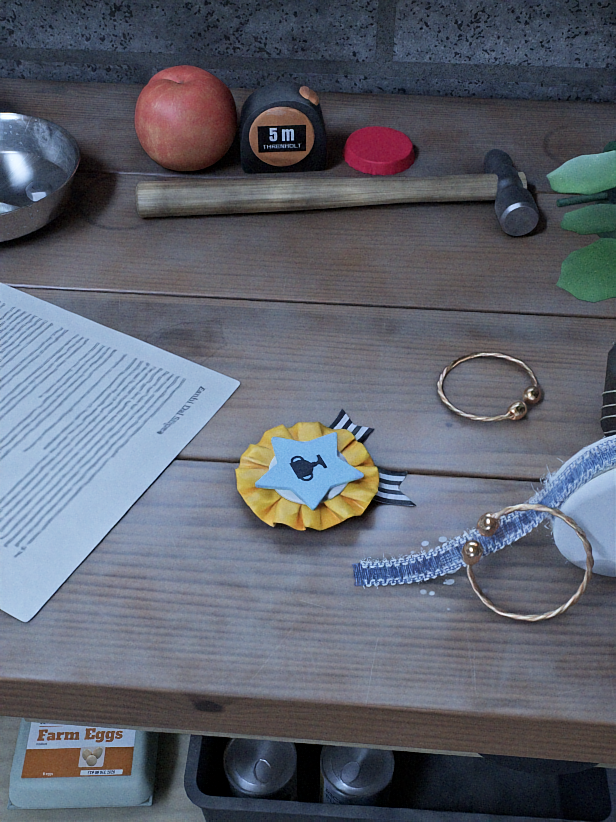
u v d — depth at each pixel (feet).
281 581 1.742
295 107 2.524
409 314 2.254
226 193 2.472
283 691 1.594
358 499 1.819
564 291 2.312
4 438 1.978
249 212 2.513
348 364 2.137
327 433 1.954
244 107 2.590
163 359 2.142
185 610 1.701
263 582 1.741
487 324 2.229
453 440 1.980
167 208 2.474
